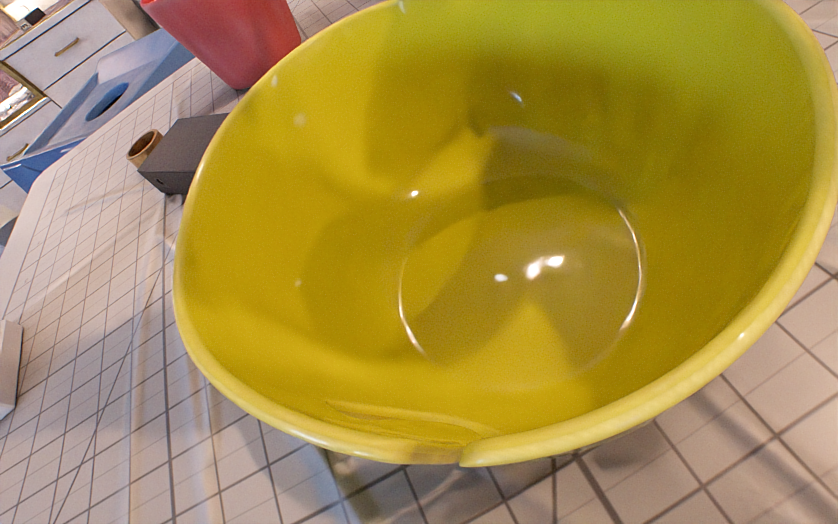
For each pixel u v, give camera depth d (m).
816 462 0.101
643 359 0.116
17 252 0.368
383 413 0.119
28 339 0.275
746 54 0.092
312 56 0.151
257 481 0.156
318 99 0.159
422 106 0.178
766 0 0.083
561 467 0.124
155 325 0.228
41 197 0.424
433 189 0.189
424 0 0.152
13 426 0.228
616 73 0.144
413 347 0.156
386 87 0.170
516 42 0.158
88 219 0.341
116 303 0.255
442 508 0.130
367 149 0.177
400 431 0.098
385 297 0.170
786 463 0.103
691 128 0.123
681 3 0.108
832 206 0.056
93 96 1.041
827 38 0.172
